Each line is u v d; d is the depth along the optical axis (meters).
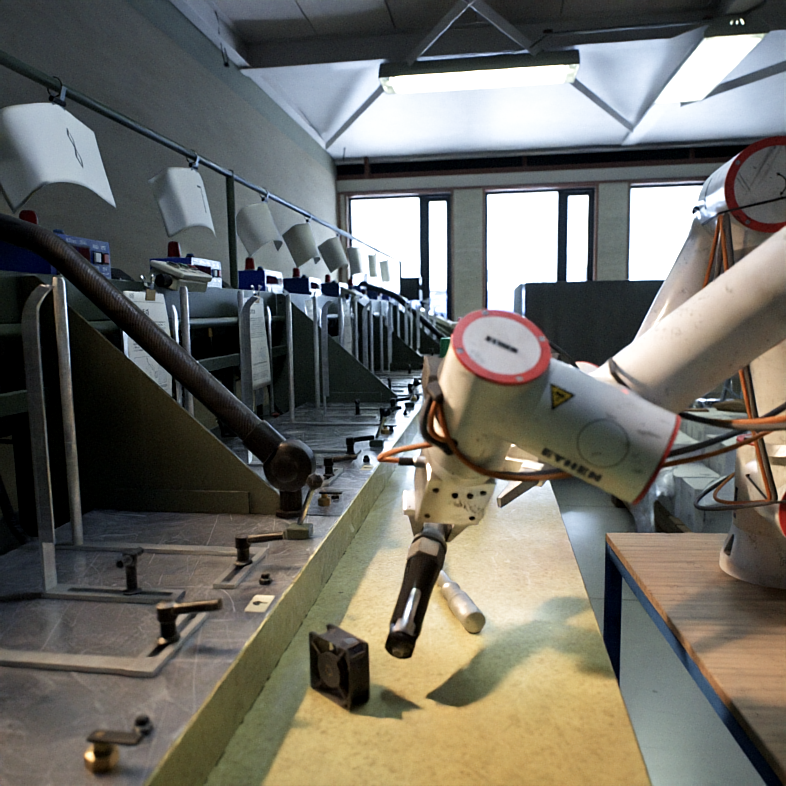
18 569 0.836
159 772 0.464
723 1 4.226
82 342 1.059
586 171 7.409
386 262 5.657
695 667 0.845
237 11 4.311
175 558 0.864
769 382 0.905
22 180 1.287
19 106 1.307
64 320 0.867
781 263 0.561
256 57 4.842
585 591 0.890
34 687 0.569
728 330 0.575
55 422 1.083
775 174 0.847
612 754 0.564
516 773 0.543
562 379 0.533
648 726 1.884
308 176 6.636
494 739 0.586
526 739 0.586
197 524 1.002
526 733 0.594
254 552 0.863
